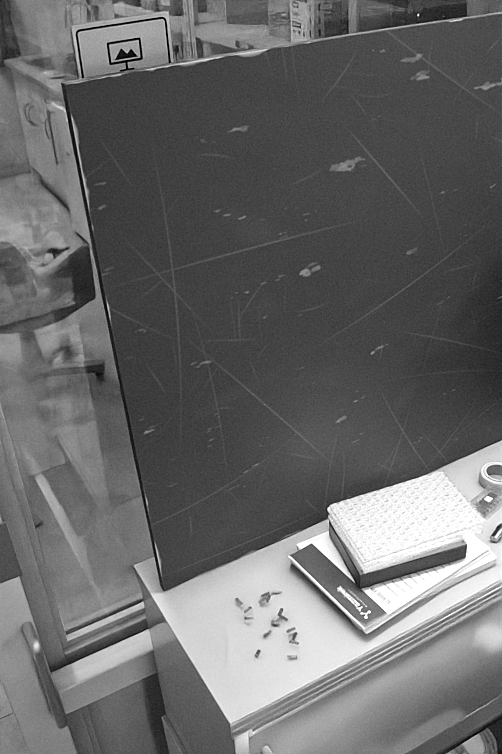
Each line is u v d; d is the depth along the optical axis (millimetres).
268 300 916
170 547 988
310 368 986
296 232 898
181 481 956
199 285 864
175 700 1124
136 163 776
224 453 972
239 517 1025
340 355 1001
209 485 980
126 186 781
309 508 1081
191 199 820
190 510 980
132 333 847
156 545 976
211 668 912
